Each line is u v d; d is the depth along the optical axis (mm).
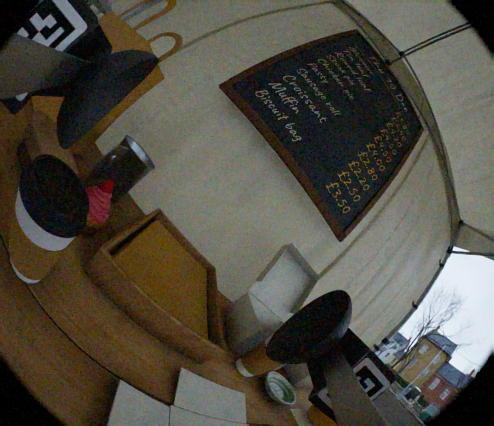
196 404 119
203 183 568
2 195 72
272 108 522
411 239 745
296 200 633
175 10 458
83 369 65
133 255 237
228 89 490
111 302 169
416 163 699
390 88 583
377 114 580
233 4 498
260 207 616
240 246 621
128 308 174
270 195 617
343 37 526
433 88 606
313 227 651
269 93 515
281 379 274
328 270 670
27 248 60
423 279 856
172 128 548
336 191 579
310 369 52
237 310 400
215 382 183
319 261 665
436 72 502
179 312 228
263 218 622
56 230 72
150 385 109
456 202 828
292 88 523
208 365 211
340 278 680
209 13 492
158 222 412
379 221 684
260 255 635
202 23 501
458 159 720
